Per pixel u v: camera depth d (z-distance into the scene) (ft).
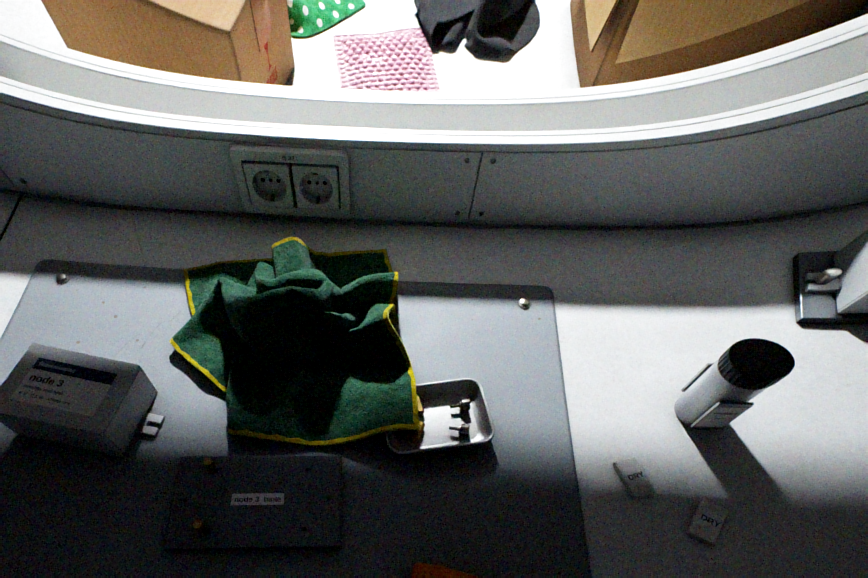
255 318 1.661
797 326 1.919
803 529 1.578
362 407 1.716
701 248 2.108
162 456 1.685
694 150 1.914
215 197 2.153
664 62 2.429
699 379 1.653
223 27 2.142
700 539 1.549
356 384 1.765
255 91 2.038
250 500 1.586
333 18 2.841
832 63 2.003
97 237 2.154
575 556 1.529
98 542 1.553
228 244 2.143
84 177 2.138
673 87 1.984
